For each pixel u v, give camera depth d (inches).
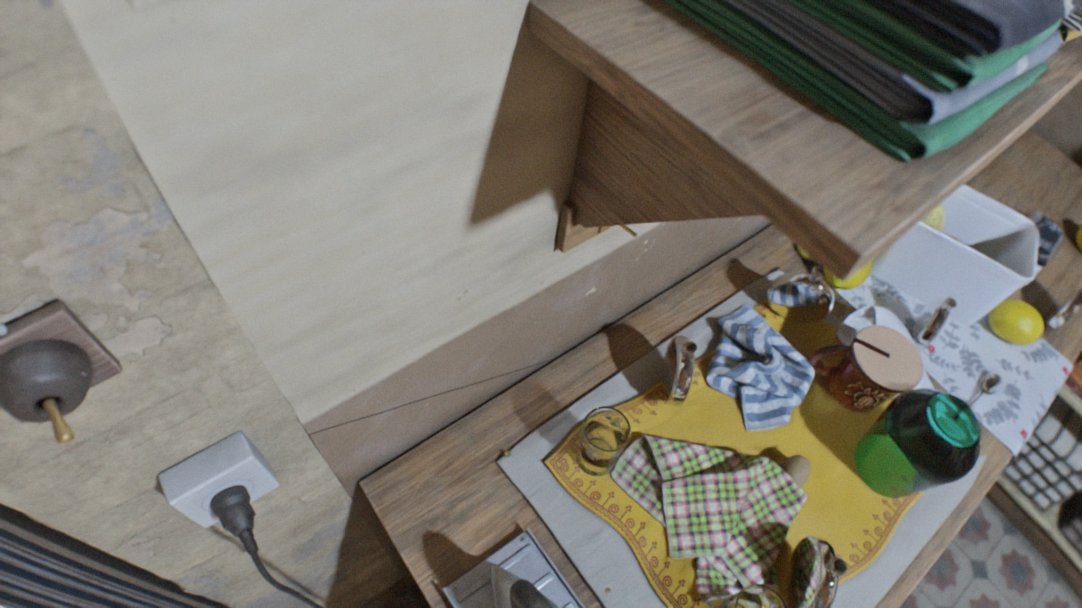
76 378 13.00
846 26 11.89
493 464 31.11
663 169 17.96
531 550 28.17
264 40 11.75
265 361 19.11
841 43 12.00
